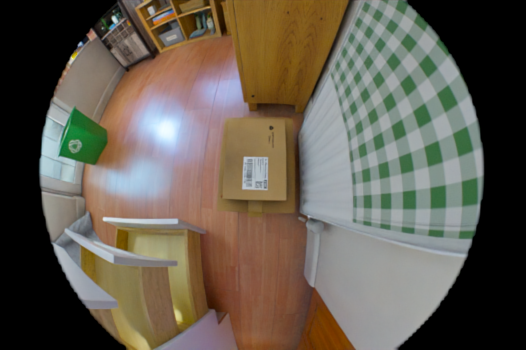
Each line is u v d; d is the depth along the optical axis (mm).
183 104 785
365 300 168
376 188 139
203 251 622
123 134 762
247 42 336
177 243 559
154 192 679
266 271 604
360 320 143
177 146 729
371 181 149
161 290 236
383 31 64
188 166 706
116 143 750
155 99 809
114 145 747
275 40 327
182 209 663
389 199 114
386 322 75
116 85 915
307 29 268
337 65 202
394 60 73
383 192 125
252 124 465
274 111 762
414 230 70
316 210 358
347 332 153
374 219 136
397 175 104
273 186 425
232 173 433
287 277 595
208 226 648
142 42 659
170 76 853
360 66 137
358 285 215
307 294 568
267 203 475
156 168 706
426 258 74
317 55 366
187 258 442
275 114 758
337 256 353
